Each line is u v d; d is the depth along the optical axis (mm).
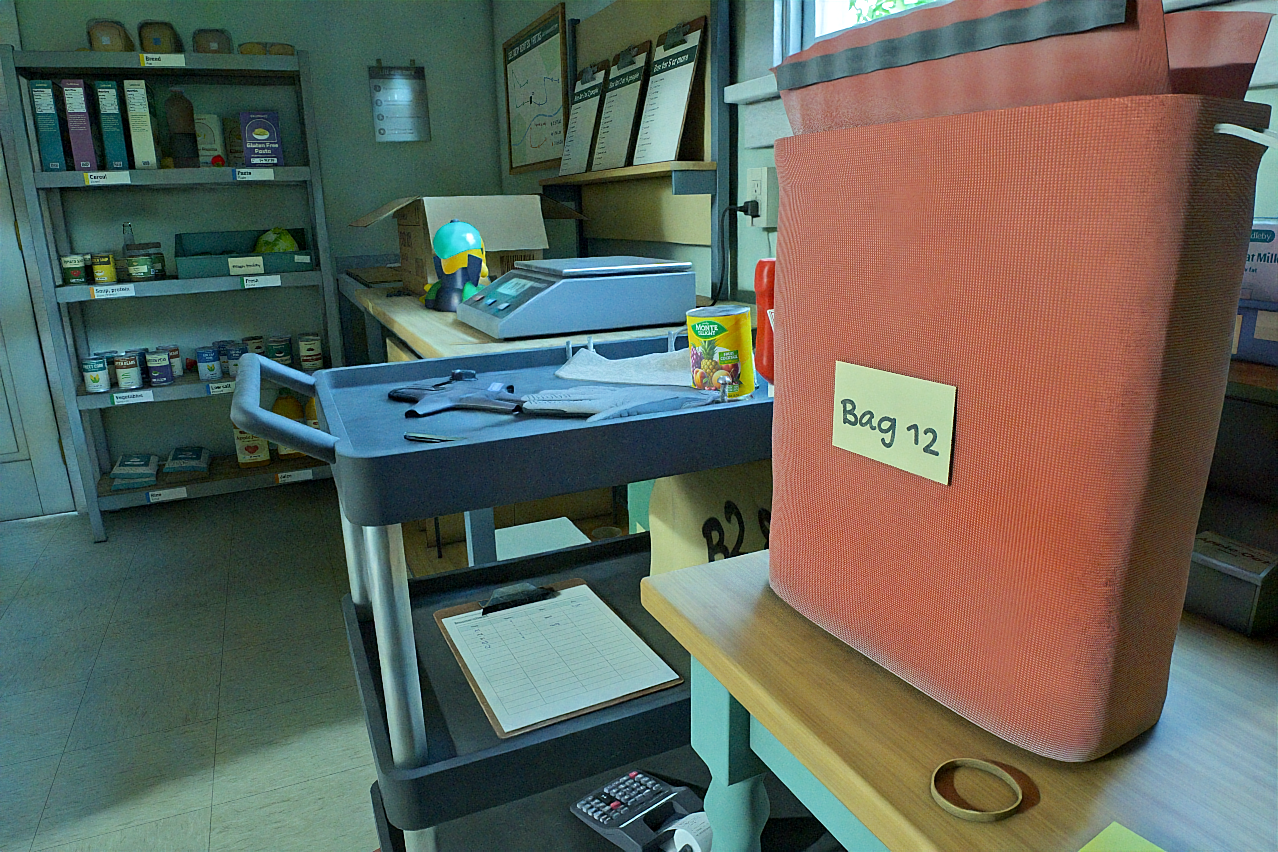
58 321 2501
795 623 613
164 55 2456
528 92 2884
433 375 1089
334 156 3080
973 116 417
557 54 2574
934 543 489
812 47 519
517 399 927
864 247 505
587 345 1147
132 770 1557
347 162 3105
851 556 556
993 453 441
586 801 1172
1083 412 397
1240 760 441
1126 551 407
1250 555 653
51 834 1384
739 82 1671
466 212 1906
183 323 2993
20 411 2829
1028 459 423
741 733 662
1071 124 373
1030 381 415
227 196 2957
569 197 2461
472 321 1410
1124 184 364
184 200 2900
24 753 1605
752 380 956
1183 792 419
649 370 1096
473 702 907
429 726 865
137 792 1495
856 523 547
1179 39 429
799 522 606
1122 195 366
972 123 418
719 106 1663
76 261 2526
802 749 490
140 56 2430
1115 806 412
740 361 932
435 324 1505
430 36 3123
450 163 3270
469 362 1105
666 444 772
